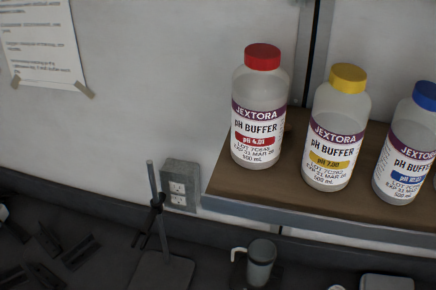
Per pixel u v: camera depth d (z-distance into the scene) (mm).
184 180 786
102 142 853
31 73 768
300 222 464
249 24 571
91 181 968
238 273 894
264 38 580
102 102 770
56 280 878
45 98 813
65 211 1058
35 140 929
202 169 816
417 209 462
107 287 877
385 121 609
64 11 640
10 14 675
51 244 962
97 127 824
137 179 904
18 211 1054
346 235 457
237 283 873
